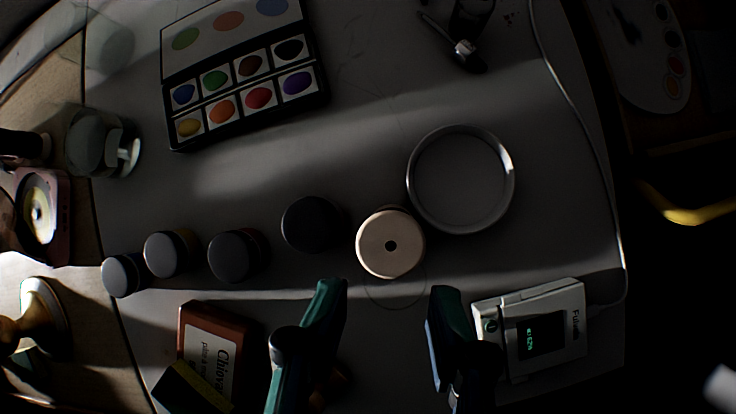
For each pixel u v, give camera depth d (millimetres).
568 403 981
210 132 294
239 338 274
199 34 284
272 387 85
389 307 285
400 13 273
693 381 343
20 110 343
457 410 84
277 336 97
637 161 266
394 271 183
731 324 281
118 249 320
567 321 238
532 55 260
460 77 270
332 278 139
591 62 291
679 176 899
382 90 278
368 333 288
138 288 291
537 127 263
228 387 278
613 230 256
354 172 284
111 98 315
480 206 265
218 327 276
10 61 347
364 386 290
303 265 292
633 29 289
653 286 470
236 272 257
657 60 287
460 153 267
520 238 269
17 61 344
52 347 329
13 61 346
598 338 261
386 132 279
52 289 338
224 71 283
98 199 322
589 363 262
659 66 287
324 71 284
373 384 289
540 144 263
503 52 264
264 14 274
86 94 321
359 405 292
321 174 287
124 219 317
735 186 691
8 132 264
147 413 328
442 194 270
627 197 935
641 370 491
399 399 287
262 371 303
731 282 287
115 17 313
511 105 265
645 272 495
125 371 328
